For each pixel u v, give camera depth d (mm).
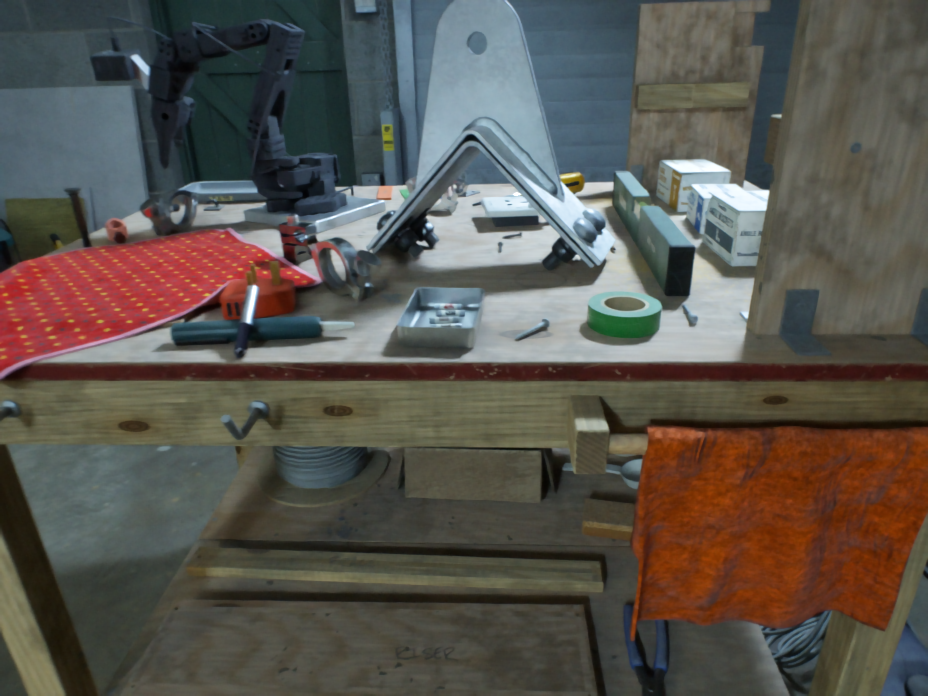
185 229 924
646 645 865
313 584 980
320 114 3011
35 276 722
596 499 1098
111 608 1340
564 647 844
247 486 1205
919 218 500
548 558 1016
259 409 551
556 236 841
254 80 2965
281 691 797
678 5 977
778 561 519
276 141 903
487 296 648
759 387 523
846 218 503
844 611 551
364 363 520
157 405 561
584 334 557
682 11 980
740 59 1003
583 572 961
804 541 504
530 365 513
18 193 2933
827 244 512
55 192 2922
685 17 983
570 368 512
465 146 675
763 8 973
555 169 693
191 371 532
